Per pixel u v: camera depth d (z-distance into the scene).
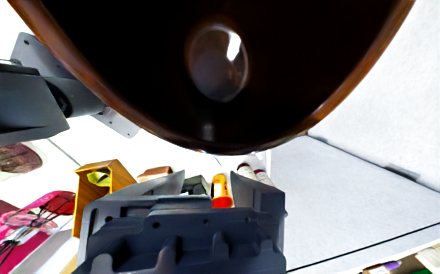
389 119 0.350
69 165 0.272
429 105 0.273
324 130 0.595
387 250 0.221
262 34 0.151
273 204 0.067
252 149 0.081
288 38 0.116
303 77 0.098
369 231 0.253
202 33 0.178
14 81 0.094
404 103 0.311
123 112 0.056
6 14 0.145
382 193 0.319
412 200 0.286
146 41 0.094
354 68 0.064
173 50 0.148
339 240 0.252
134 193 0.054
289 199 0.366
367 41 0.061
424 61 0.262
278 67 0.135
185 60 0.189
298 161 0.519
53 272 0.314
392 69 0.315
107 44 0.058
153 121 0.061
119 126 0.225
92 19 0.053
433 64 0.252
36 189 0.294
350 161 0.452
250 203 0.076
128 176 0.304
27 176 0.271
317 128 0.636
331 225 0.280
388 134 0.361
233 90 0.229
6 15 0.146
